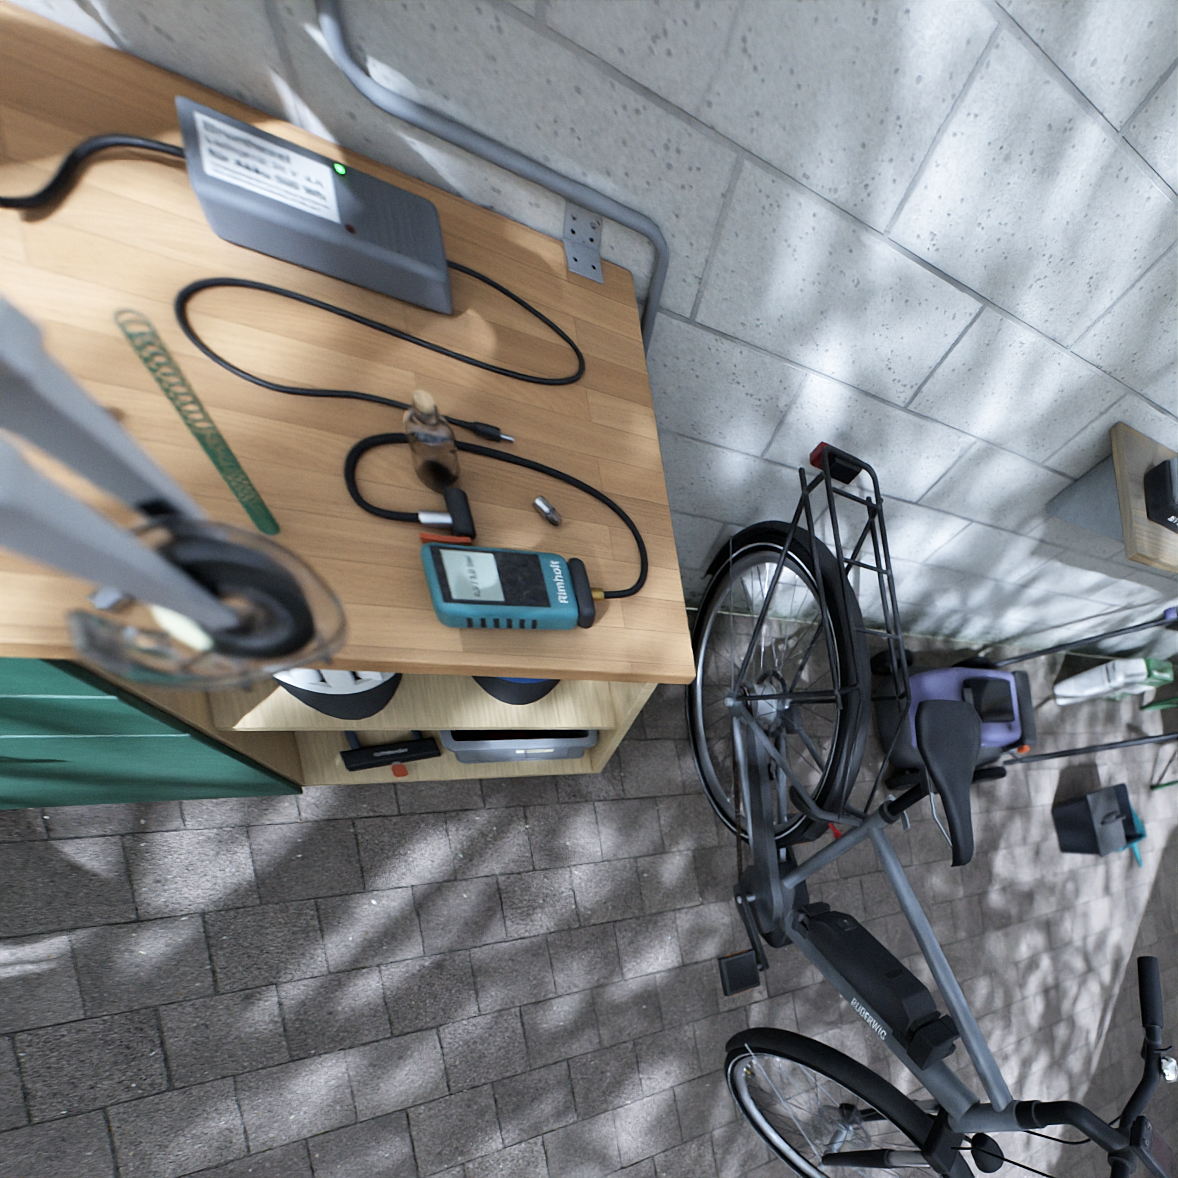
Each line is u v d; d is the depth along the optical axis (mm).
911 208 658
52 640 416
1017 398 976
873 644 1913
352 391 517
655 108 539
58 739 617
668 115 546
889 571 973
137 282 450
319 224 478
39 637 413
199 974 1010
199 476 463
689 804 1527
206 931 1019
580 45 492
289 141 471
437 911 1207
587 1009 1360
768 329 780
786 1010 1655
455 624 542
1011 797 2265
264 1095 1048
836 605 973
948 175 631
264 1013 1053
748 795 1260
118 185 447
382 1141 1137
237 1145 1025
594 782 1396
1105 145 626
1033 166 635
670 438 946
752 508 1164
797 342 806
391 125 523
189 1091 996
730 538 1191
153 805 991
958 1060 2025
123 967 962
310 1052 1085
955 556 1496
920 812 1989
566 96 522
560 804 1351
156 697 599
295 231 475
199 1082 1003
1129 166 650
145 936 977
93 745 648
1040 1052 2277
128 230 449
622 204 611
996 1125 879
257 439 484
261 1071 1047
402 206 511
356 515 518
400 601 533
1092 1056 2469
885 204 650
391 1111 1147
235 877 1042
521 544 592
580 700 956
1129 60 558
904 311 784
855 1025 1787
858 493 1169
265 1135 1045
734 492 1106
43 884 920
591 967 1370
